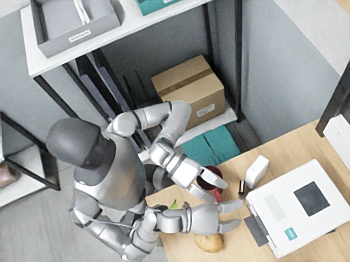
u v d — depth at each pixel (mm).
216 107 1940
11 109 1737
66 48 1085
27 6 1264
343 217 764
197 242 872
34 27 1079
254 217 861
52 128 700
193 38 1847
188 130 2032
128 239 853
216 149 1777
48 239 1928
